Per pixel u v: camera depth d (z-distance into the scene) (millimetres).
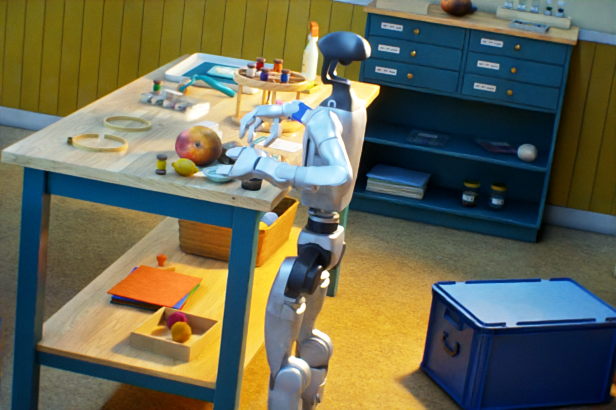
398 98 6661
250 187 3662
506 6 6310
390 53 6231
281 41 6742
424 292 5532
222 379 3833
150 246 4899
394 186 6474
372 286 5526
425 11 6156
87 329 4114
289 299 3645
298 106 3850
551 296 4737
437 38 6163
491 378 4468
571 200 6624
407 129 6617
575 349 4563
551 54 6065
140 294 4356
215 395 3852
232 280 3744
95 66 7003
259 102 4682
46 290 5053
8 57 7102
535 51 6078
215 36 6813
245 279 3734
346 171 3370
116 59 6967
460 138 6573
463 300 4593
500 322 4404
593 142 6524
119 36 6929
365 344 4934
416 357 4875
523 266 6003
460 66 6186
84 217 5914
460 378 4531
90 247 5559
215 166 3849
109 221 5904
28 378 3979
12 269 5214
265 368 4624
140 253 4816
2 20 7053
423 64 6210
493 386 4482
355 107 3585
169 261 4774
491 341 4399
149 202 3760
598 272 6048
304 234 3679
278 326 3668
